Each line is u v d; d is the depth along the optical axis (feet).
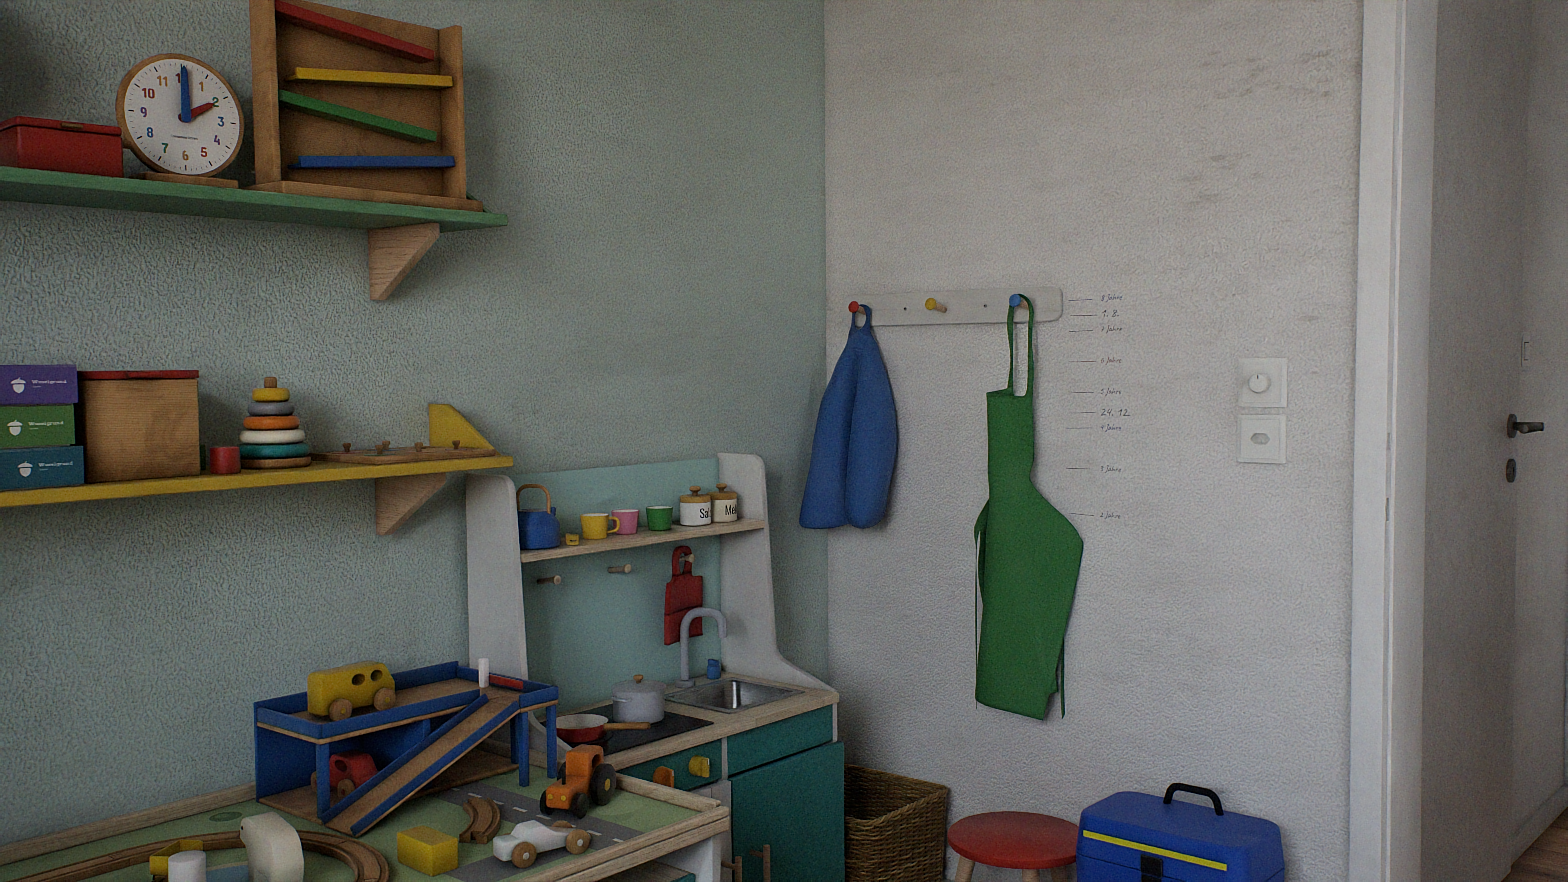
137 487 5.825
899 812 9.174
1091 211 8.878
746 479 9.225
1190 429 8.523
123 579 6.482
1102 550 8.950
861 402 9.750
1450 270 8.837
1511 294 9.944
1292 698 8.206
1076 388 9.010
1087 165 8.880
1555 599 11.626
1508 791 10.311
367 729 6.632
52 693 6.267
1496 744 10.027
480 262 7.937
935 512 9.774
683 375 9.204
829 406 9.929
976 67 9.374
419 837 5.909
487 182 7.957
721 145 9.408
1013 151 9.222
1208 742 8.556
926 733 9.924
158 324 6.564
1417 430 8.098
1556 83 11.033
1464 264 9.060
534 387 8.261
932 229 9.668
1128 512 8.819
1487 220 9.419
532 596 8.202
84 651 6.363
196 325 6.701
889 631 10.090
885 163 9.898
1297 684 8.182
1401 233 7.760
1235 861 7.584
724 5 9.386
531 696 7.018
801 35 9.999
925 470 9.811
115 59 6.383
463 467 7.058
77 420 5.807
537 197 8.233
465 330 7.874
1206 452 8.465
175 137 6.294
